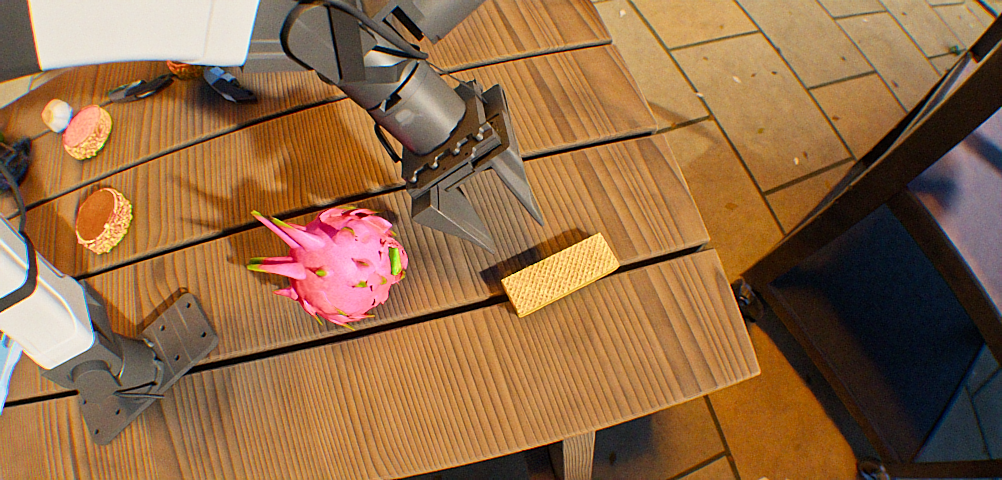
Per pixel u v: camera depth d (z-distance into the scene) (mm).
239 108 554
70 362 296
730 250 1244
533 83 545
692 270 456
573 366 428
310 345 467
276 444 409
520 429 410
